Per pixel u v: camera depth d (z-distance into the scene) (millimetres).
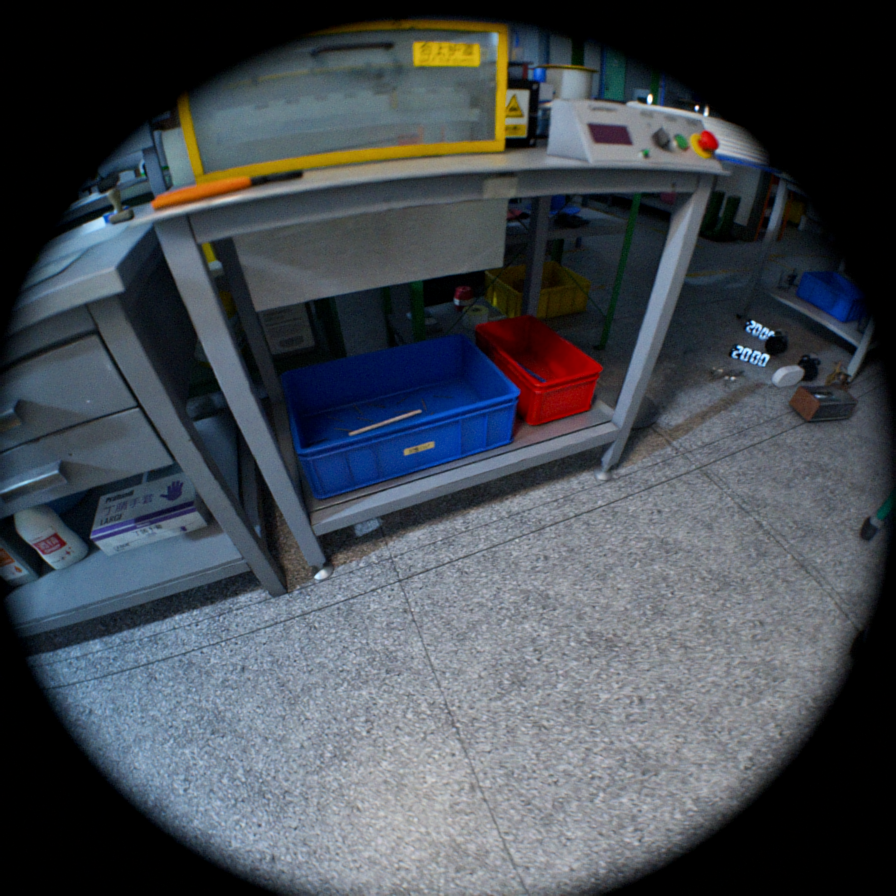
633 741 689
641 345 871
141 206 739
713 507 1076
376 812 626
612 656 808
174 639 850
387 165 517
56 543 736
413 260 693
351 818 619
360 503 869
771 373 1571
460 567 973
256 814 616
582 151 526
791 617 832
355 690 778
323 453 788
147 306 637
